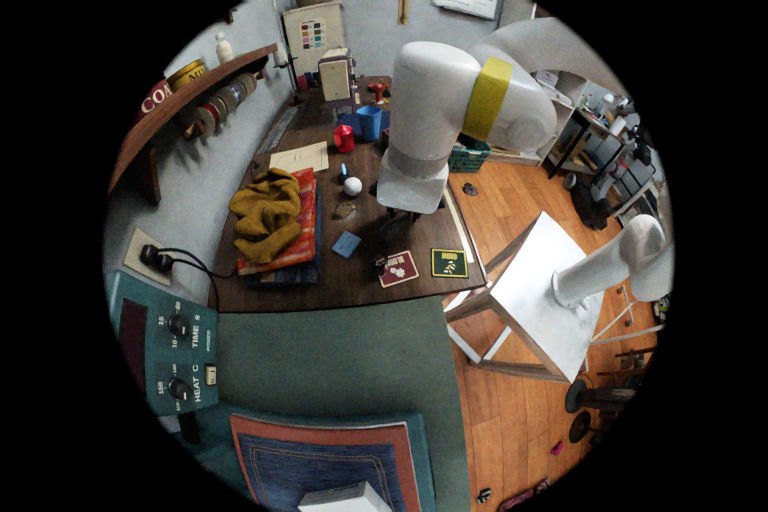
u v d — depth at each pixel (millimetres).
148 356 64
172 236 238
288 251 306
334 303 325
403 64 100
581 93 808
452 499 127
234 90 279
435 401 220
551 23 54
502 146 146
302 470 101
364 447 122
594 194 1251
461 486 141
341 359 248
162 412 50
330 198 433
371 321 275
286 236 285
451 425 201
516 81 90
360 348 257
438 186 243
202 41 151
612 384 654
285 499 74
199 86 149
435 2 600
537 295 386
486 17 627
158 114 93
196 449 74
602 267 246
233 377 216
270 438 117
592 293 287
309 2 436
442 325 273
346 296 332
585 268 296
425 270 356
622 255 202
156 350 76
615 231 1386
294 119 647
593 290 279
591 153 1802
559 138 1568
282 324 267
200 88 154
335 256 366
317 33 622
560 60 89
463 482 145
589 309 358
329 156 509
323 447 119
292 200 301
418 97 117
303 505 63
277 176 346
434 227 399
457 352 941
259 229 274
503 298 386
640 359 559
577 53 63
